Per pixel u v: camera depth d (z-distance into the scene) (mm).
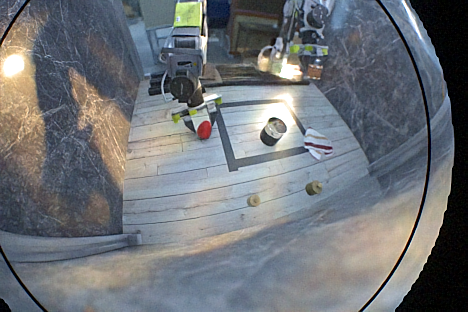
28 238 68
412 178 54
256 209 348
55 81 159
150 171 408
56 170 159
